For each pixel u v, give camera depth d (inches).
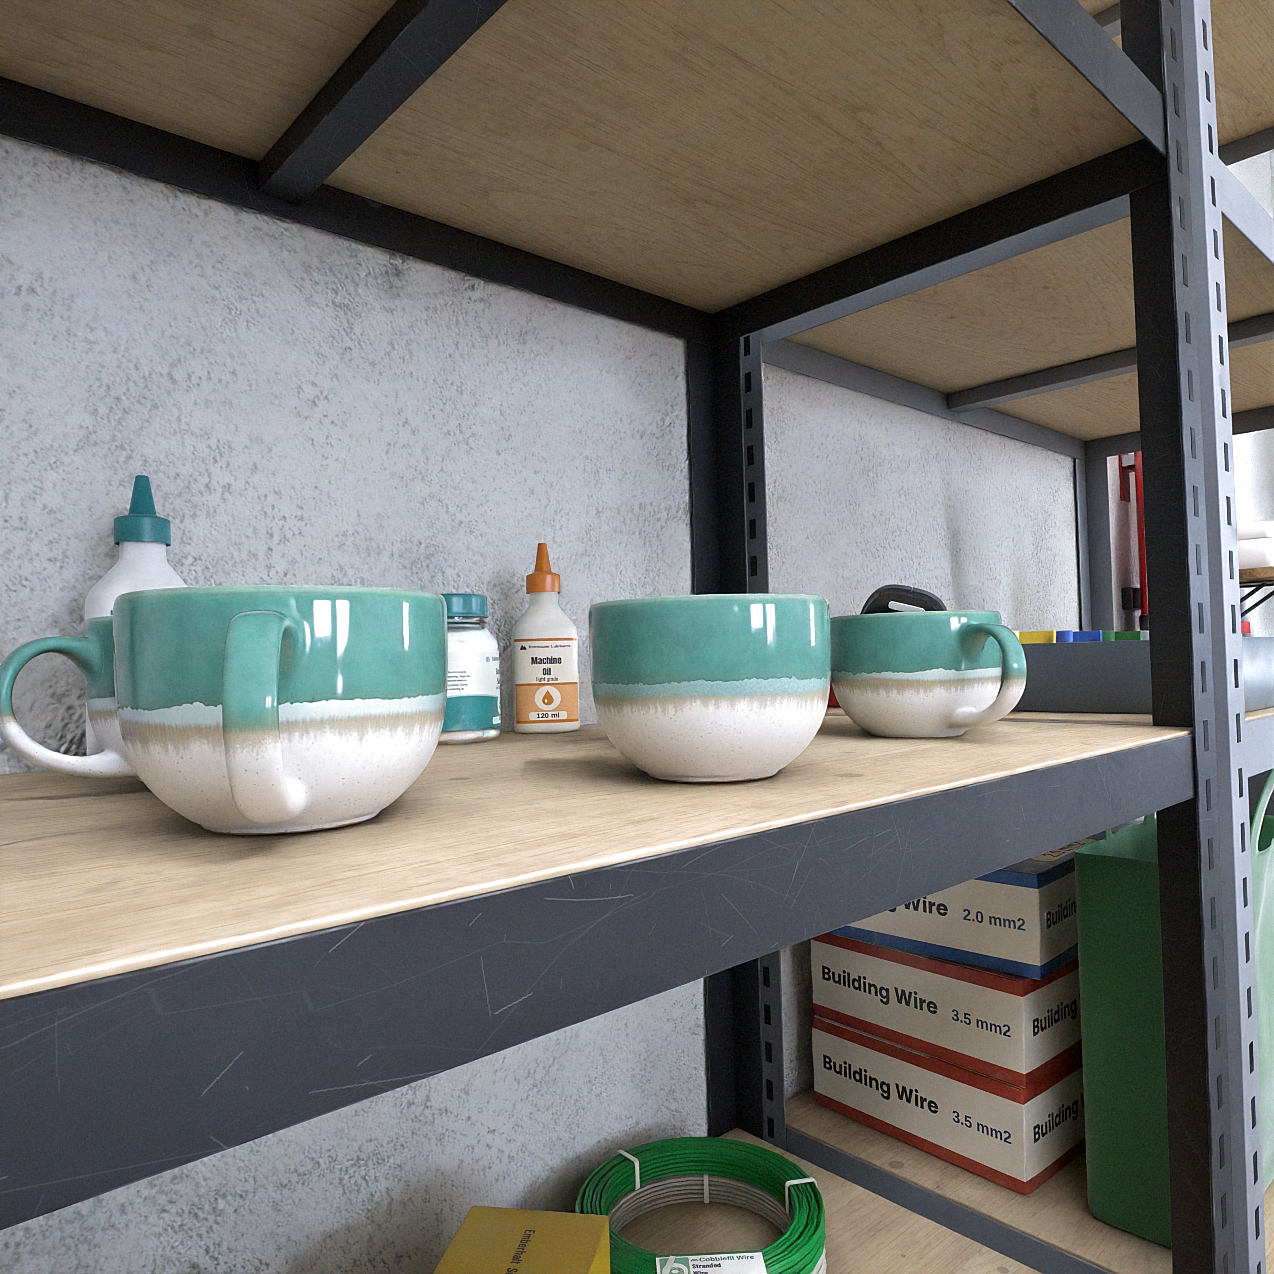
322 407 26.01
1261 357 43.88
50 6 18.62
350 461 26.52
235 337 24.46
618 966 10.00
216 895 8.81
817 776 16.29
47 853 11.10
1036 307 36.76
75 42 19.72
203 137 23.43
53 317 21.63
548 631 27.93
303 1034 7.67
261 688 9.47
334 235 26.44
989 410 52.07
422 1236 27.10
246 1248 23.75
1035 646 31.33
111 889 9.16
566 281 31.72
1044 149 25.09
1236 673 24.99
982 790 15.52
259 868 9.96
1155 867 28.01
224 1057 7.24
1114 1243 28.04
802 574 40.49
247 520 24.50
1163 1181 27.79
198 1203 23.02
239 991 7.34
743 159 25.24
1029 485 55.86
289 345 25.44
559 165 25.29
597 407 32.89
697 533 35.76
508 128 23.46
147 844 11.52
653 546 34.49
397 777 12.24
